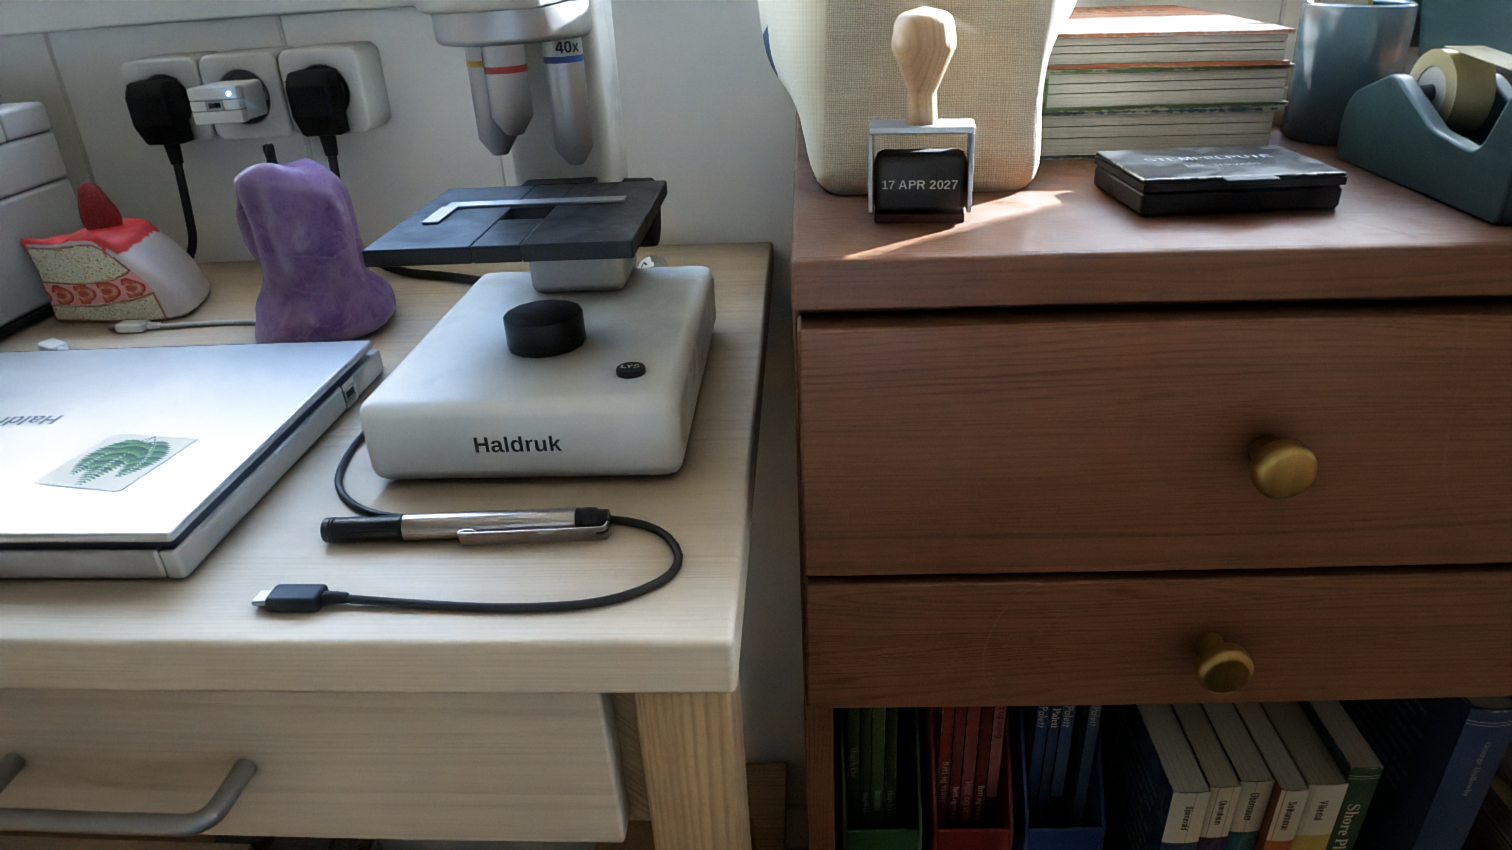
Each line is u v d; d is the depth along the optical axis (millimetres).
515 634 351
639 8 717
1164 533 428
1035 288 383
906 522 430
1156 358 389
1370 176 470
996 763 681
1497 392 390
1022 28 434
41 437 462
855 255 383
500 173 780
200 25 733
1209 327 382
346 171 782
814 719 512
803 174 518
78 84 756
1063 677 468
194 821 372
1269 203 414
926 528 431
